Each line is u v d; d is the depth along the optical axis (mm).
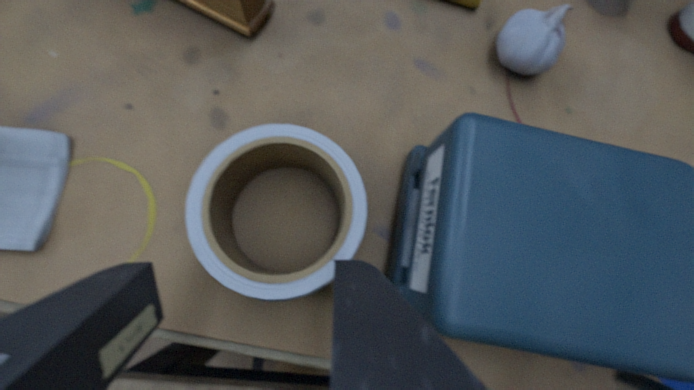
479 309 115
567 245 124
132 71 226
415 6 268
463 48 263
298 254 209
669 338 120
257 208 213
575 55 274
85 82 220
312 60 244
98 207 202
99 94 219
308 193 219
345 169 177
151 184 209
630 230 129
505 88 258
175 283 196
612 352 117
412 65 253
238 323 195
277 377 276
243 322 195
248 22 229
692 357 119
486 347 208
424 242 143
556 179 131
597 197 131
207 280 199
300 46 246
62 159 204
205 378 254
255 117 228
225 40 240
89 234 197
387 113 241
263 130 177
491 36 269
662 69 281
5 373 64
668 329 121
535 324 116
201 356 345
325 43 249
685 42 283
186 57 233
